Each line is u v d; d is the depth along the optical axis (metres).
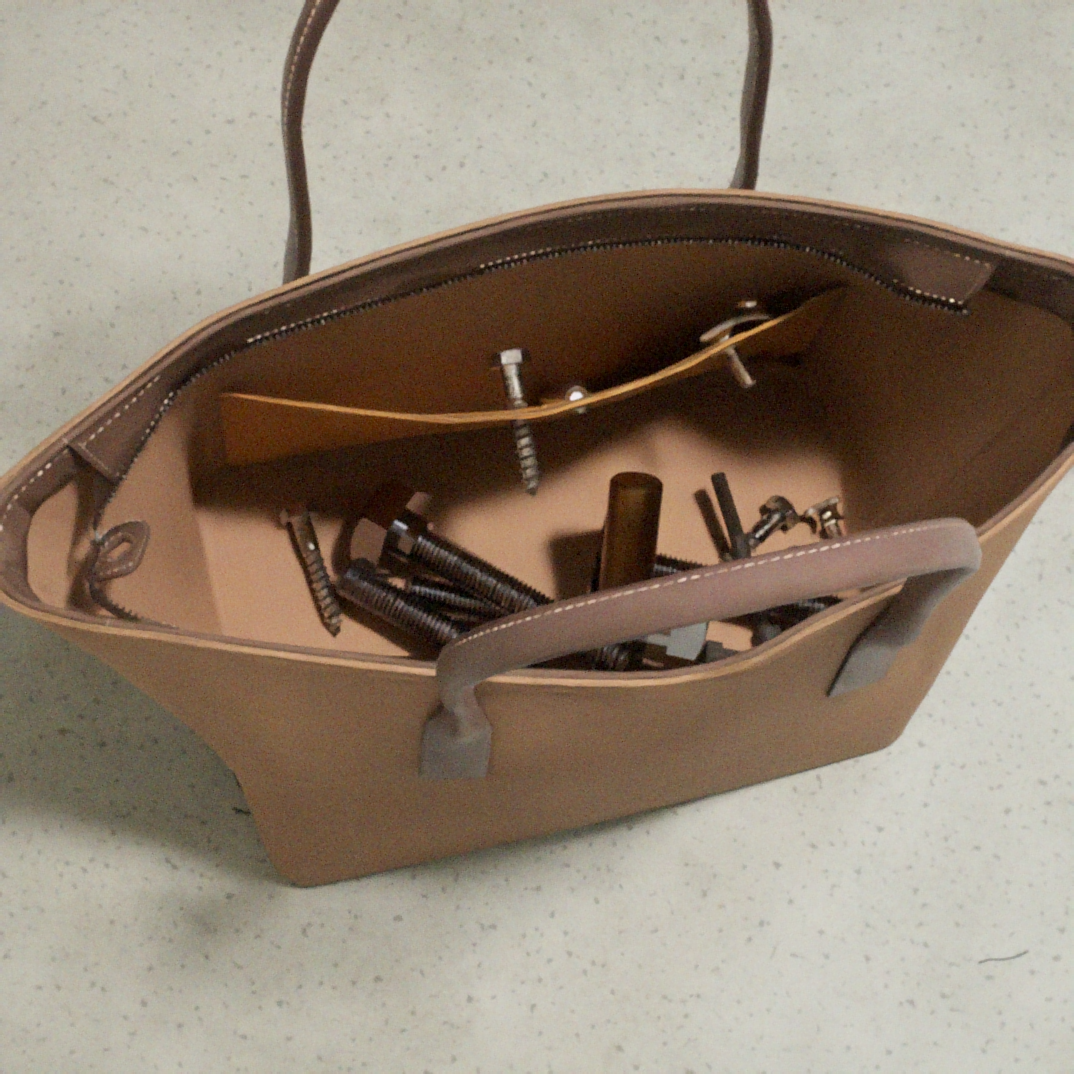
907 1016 1.006
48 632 1.035
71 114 1.144
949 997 1.012
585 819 0.983
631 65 1.192
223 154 1.144
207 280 1.115
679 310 1.025
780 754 0.979
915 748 1.057
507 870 1.013
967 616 0.937
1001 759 1.059
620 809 0.975
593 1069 0.982
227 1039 0.971
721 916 1.015
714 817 1.033
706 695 0.823
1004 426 0.967
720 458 1.104
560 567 1.072
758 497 1.098
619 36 1.199
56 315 1.099
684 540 1.085
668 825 1.030
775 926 1.016
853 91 1.200
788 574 0.631
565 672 0.802
